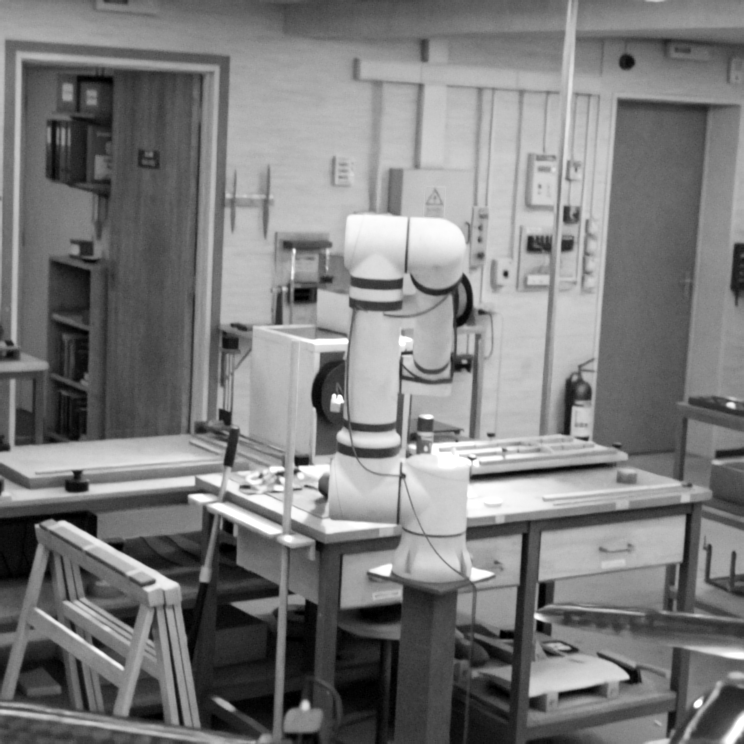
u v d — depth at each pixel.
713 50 9.584
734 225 9.877
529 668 4.847
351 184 8.353
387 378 4.109
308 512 4.571
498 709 4.988
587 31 6.334
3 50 7.305
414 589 4.216
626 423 9.999
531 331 9.166
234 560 5.475
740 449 10.197
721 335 9.959
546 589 5.713
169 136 8.205
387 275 4.054
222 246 8.032
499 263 8.904
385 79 8.331
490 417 9.100
